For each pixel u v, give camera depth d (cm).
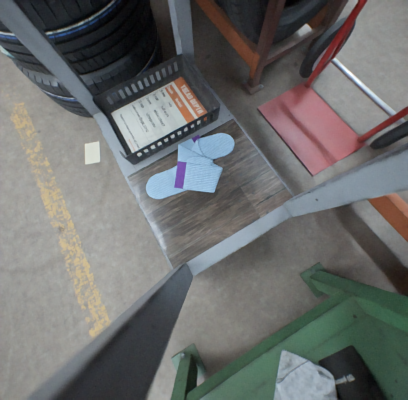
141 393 11.8
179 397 44.3
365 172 24.9
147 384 12.7
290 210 48.7
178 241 49.5
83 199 75.2
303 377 39.8
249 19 59.9
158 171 55.1
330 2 67.4
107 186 76.0
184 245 49.1
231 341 59.6
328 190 32.5
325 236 65.9
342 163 72.4
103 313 64.0
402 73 80.6
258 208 50.5
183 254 48.6
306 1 68.0
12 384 60.8
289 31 72.7
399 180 21.9
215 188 51.9
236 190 52.1
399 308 34.7
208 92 54.9
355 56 84.5
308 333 42.6
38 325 64.4
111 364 10.8
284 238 66.5
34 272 69.0
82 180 77.4
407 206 53.8
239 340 59.5
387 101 77.9
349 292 45.0
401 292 60.4
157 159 56.3
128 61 67.4
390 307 35.8
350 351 41.2
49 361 61.5
